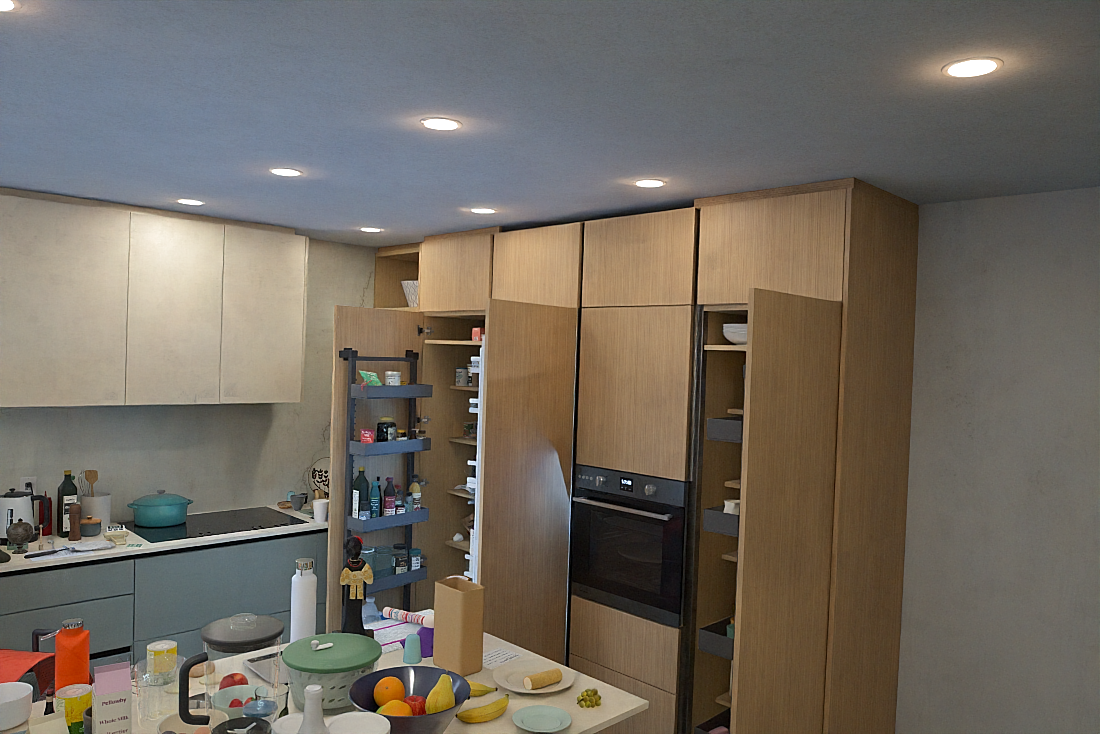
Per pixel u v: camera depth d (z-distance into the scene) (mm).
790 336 2451
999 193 2855
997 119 2012
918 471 3107
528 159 2628
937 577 3048
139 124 2337
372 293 5032
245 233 4072
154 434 4130
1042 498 2795
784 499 2463
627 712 2072
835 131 2181
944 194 2911
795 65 1707
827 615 2722
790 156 2466
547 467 3458
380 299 5045
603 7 1459
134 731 1851
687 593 3202
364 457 4158
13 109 2208
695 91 1901
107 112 2220
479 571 3139
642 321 3319
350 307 4050
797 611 2558
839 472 2699
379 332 4207
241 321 4075
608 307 3483
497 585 3219
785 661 2512
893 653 3097
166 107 2161
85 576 3356
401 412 4351
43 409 3763
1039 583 2796
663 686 3216
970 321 2977
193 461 4278
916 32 1509
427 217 3838
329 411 4848
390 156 2648
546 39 1618
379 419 4229
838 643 2740
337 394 4006
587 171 2771
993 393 2916
